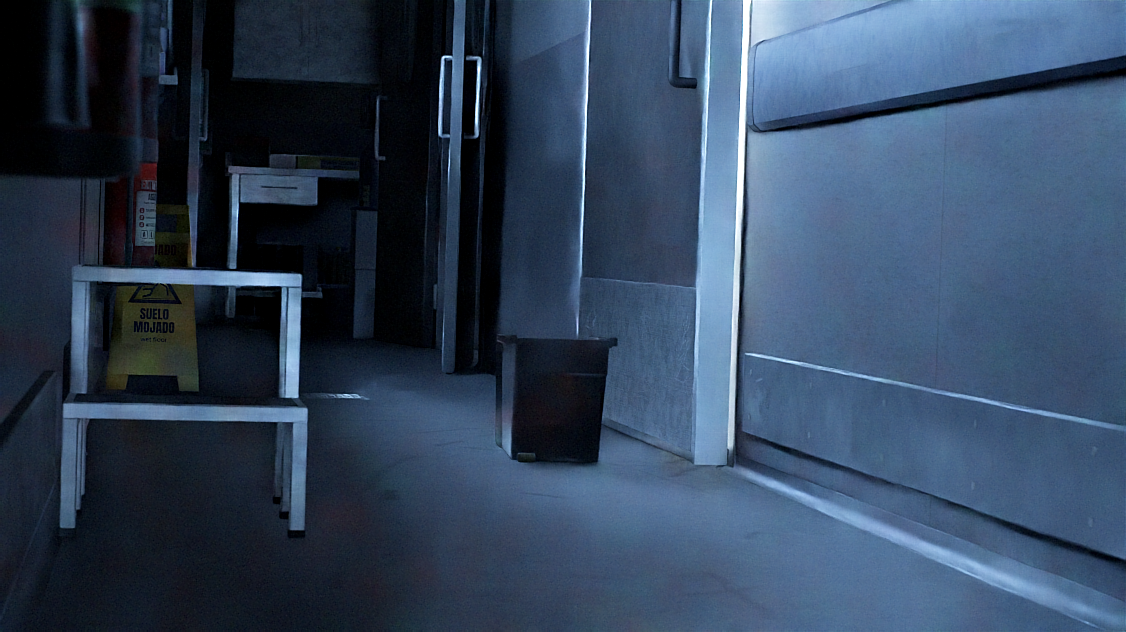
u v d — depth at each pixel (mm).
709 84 4809
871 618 2925
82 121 1652
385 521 3764
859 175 4057
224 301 12385
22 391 2764
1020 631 2863
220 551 3336
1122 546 2875
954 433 3488
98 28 1707
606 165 5881
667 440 5086
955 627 2877
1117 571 2932
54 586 2953
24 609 2748
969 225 3501
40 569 3085
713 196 4821
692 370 4870
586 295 6088
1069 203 3120
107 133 1718
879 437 3846
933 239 3662
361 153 11404
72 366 3666
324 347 9798
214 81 12325
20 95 1645
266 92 12385
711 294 4829
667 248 5153
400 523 3744
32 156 1693
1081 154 3084
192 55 9003
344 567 3217
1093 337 3028
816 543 3673
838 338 4154
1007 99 3359
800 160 4432
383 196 10448
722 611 2940
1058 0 3098
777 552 3544
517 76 7975
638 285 5437
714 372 4837
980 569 3393
